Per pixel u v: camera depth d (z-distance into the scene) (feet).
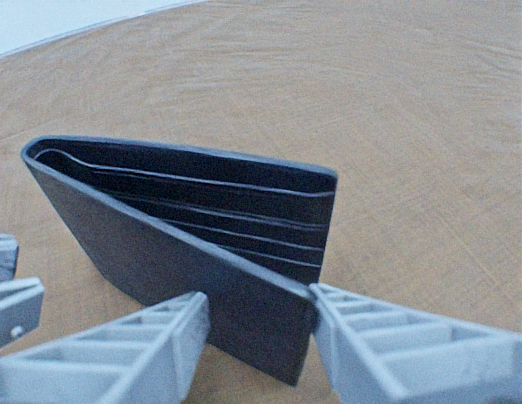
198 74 1.002
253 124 0.811
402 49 1.072
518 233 0.557
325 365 0.233
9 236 0.258
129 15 1.491
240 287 0.269
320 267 0.406
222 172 0.346
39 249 0.598
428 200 0.624
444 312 0.475
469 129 0.766
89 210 0.332
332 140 0.756
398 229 0.584
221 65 1.033
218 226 0.395
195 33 1.237
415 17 1.293
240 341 0.382
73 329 0.491
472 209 0.602
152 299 0.456
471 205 0.609
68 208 0.370
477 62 1.010
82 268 0.566
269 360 0.381
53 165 0.399
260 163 0.321
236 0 1.501
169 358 0.196
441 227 0.580
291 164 0.314
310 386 0.424
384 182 0.662
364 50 1.068
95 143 0.362
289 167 0.314
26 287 0.223
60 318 0.503
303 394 0.417
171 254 0.295
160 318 0.250
